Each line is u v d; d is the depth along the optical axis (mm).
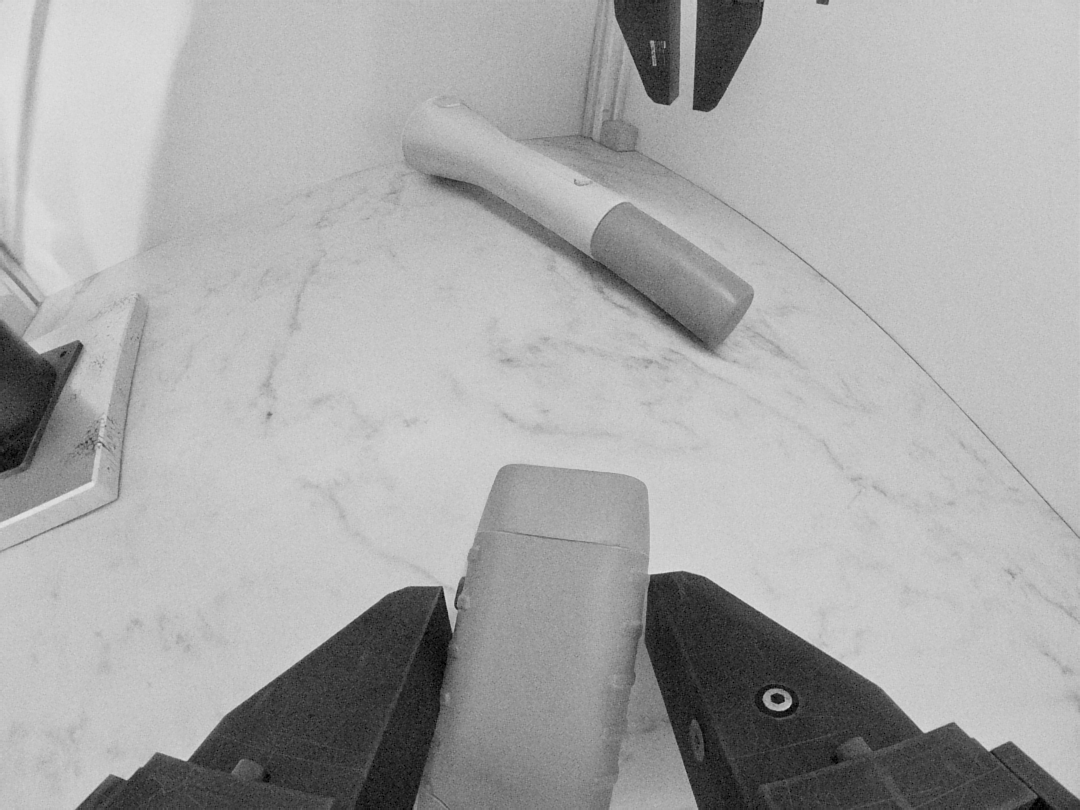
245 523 130
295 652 105
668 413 175
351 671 70
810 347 212
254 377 173
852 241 232
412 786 58
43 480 107
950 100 135
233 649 101
